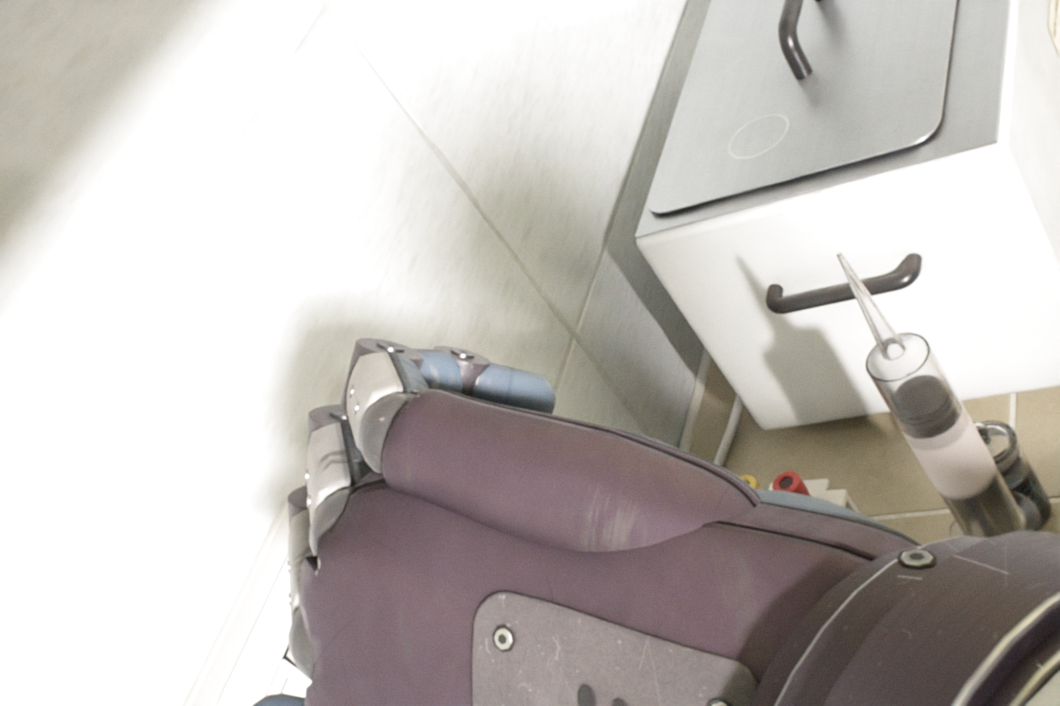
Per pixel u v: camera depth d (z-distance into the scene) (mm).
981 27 721
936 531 746
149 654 517
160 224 561
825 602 147
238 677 514
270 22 641
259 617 533
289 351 609
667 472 169
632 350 875
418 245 704
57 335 509
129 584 515
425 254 707
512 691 168
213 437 562
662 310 921
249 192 607
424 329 694
